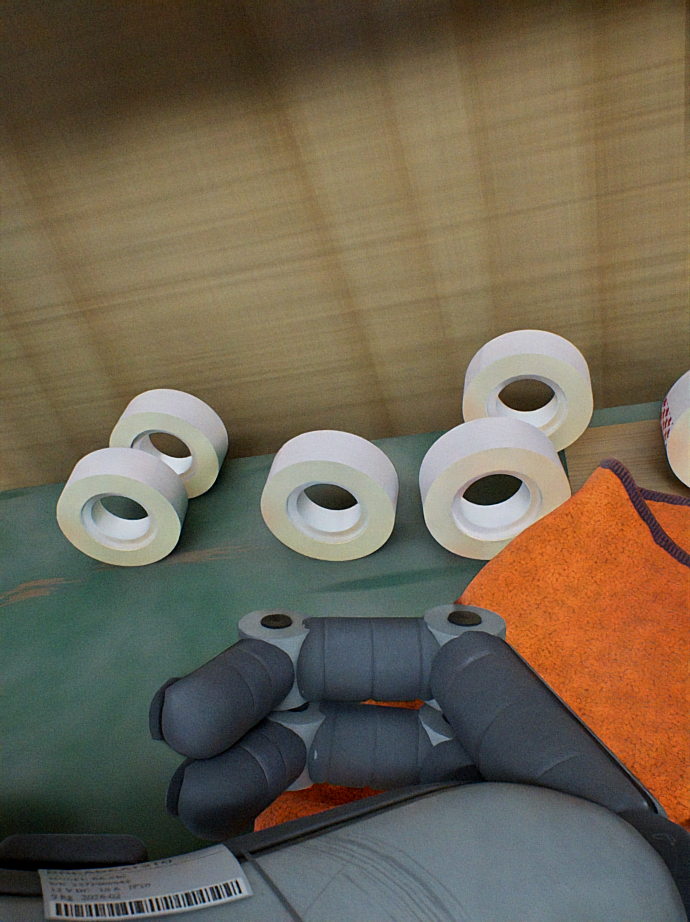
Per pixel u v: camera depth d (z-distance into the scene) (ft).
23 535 1.285
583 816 0.260
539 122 0.992
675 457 0.909
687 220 1.047
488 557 0.960
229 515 1.180
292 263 1.159
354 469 0.928
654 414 1.106
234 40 0.975
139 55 1.000
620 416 1.123
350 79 0.987
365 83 0.988
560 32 0.925
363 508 0.981
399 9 0.931
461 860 0.223
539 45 0.937
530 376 1.025
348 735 0.465
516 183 1.044
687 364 1.184
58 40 1.001
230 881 0.206
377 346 1.232
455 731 0.426
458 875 0.219
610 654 0.791
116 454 1.068
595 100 0.967
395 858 0.219
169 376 1.320
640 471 1.015
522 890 0.223
